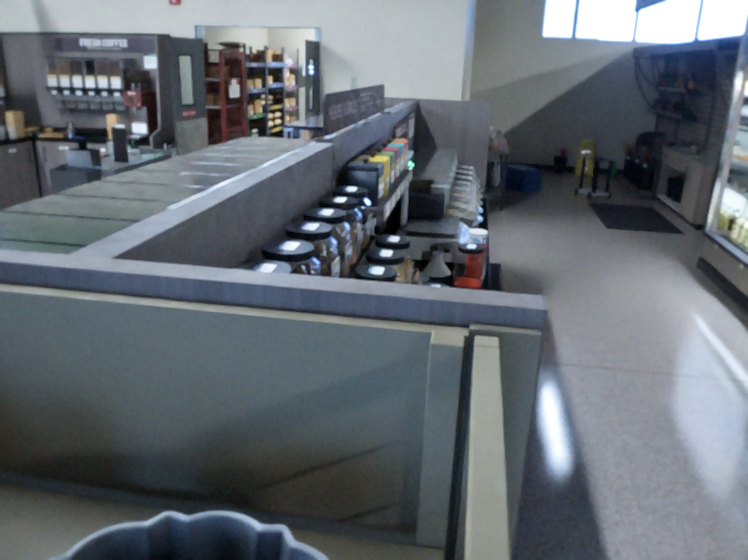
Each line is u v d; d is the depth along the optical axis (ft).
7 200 21.128
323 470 2.153
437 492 1.980
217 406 2.136
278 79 35.570
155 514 2.143
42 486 2.396
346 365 2.004
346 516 2.203
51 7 22.283
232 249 3.702
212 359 2.077
